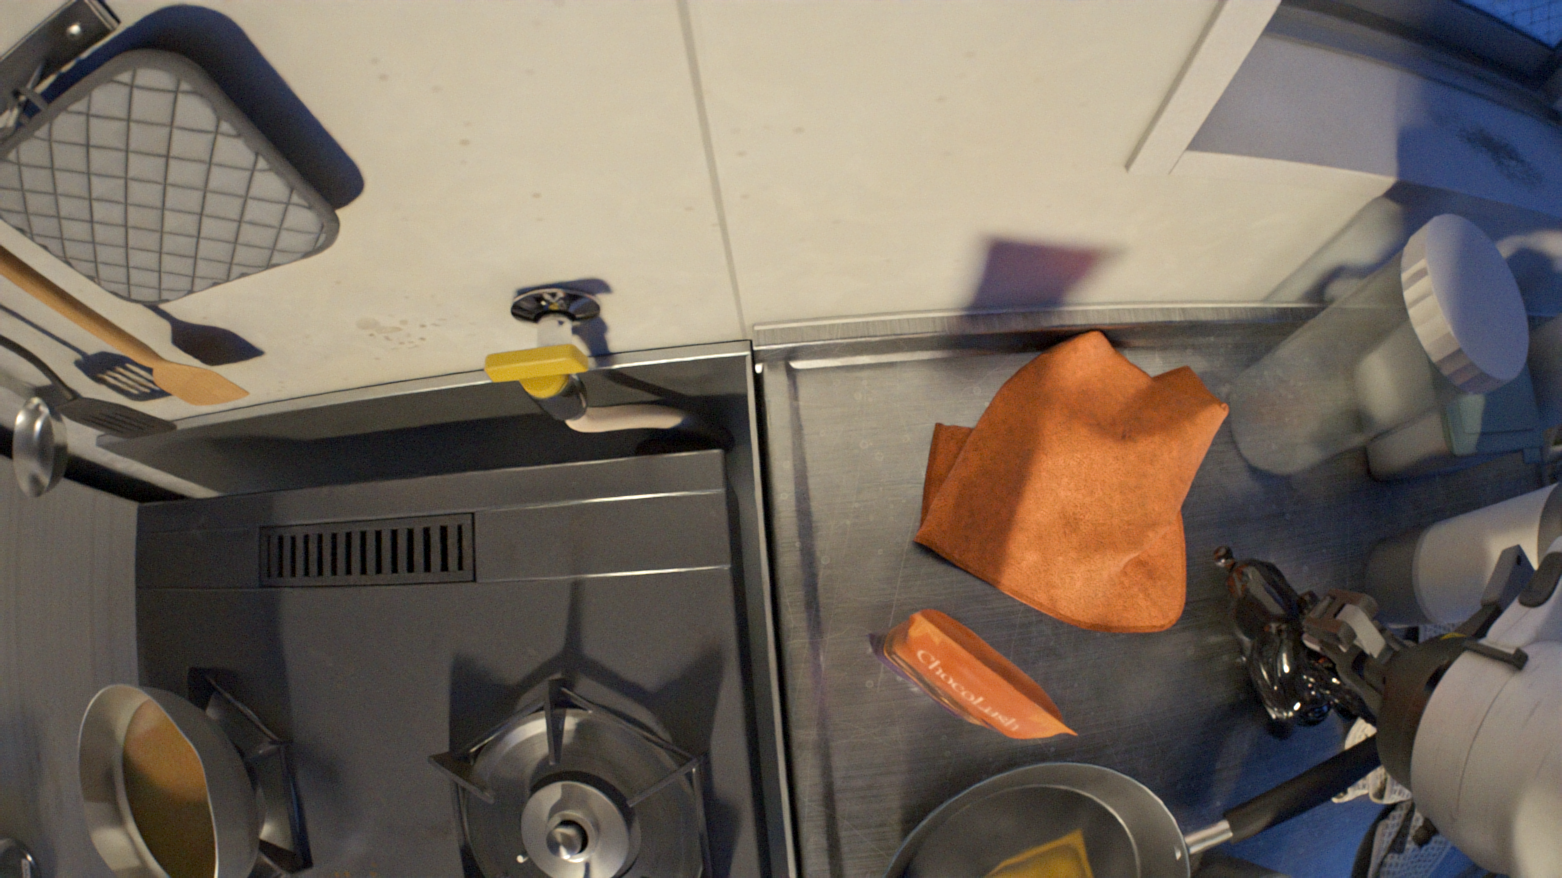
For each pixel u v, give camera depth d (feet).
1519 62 1.056
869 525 1.613
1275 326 1.631
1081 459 1.563
